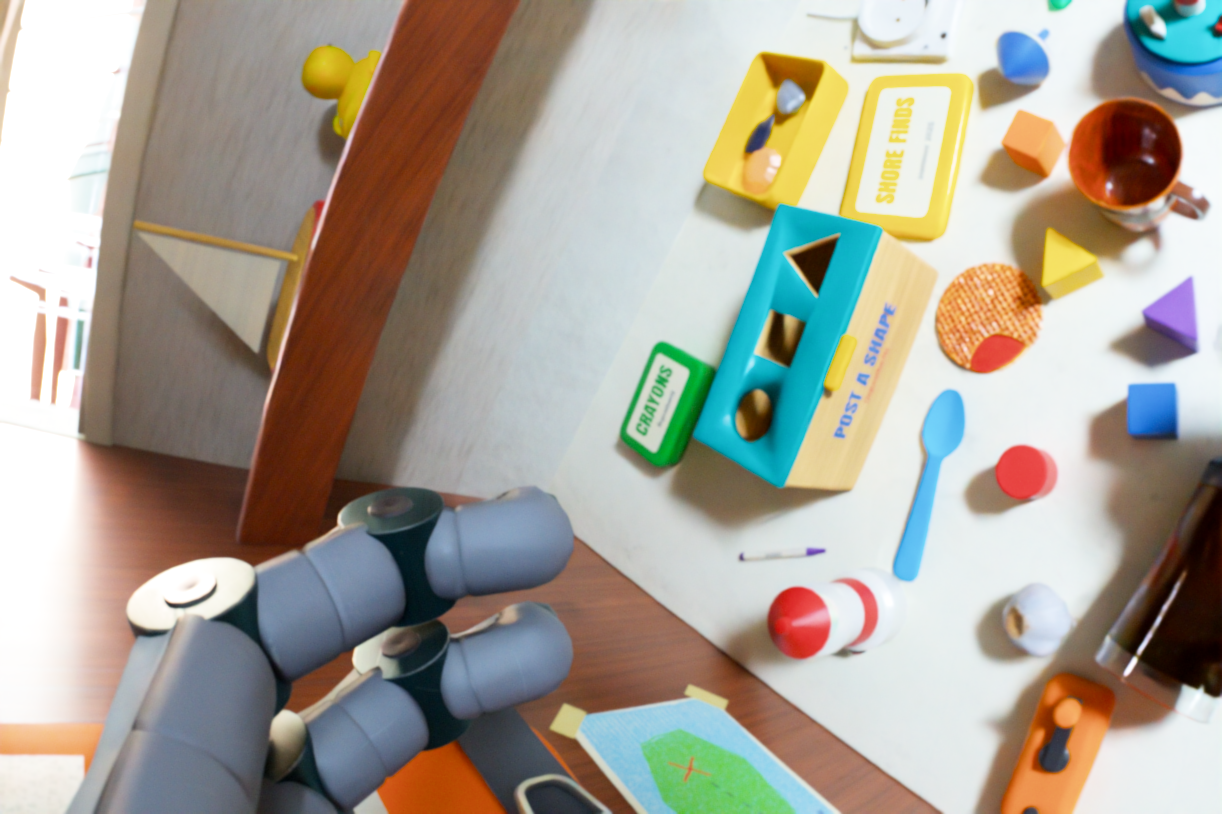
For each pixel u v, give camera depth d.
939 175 0.501
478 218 0.667
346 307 0.480
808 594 0.443
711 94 0.672
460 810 0.246
